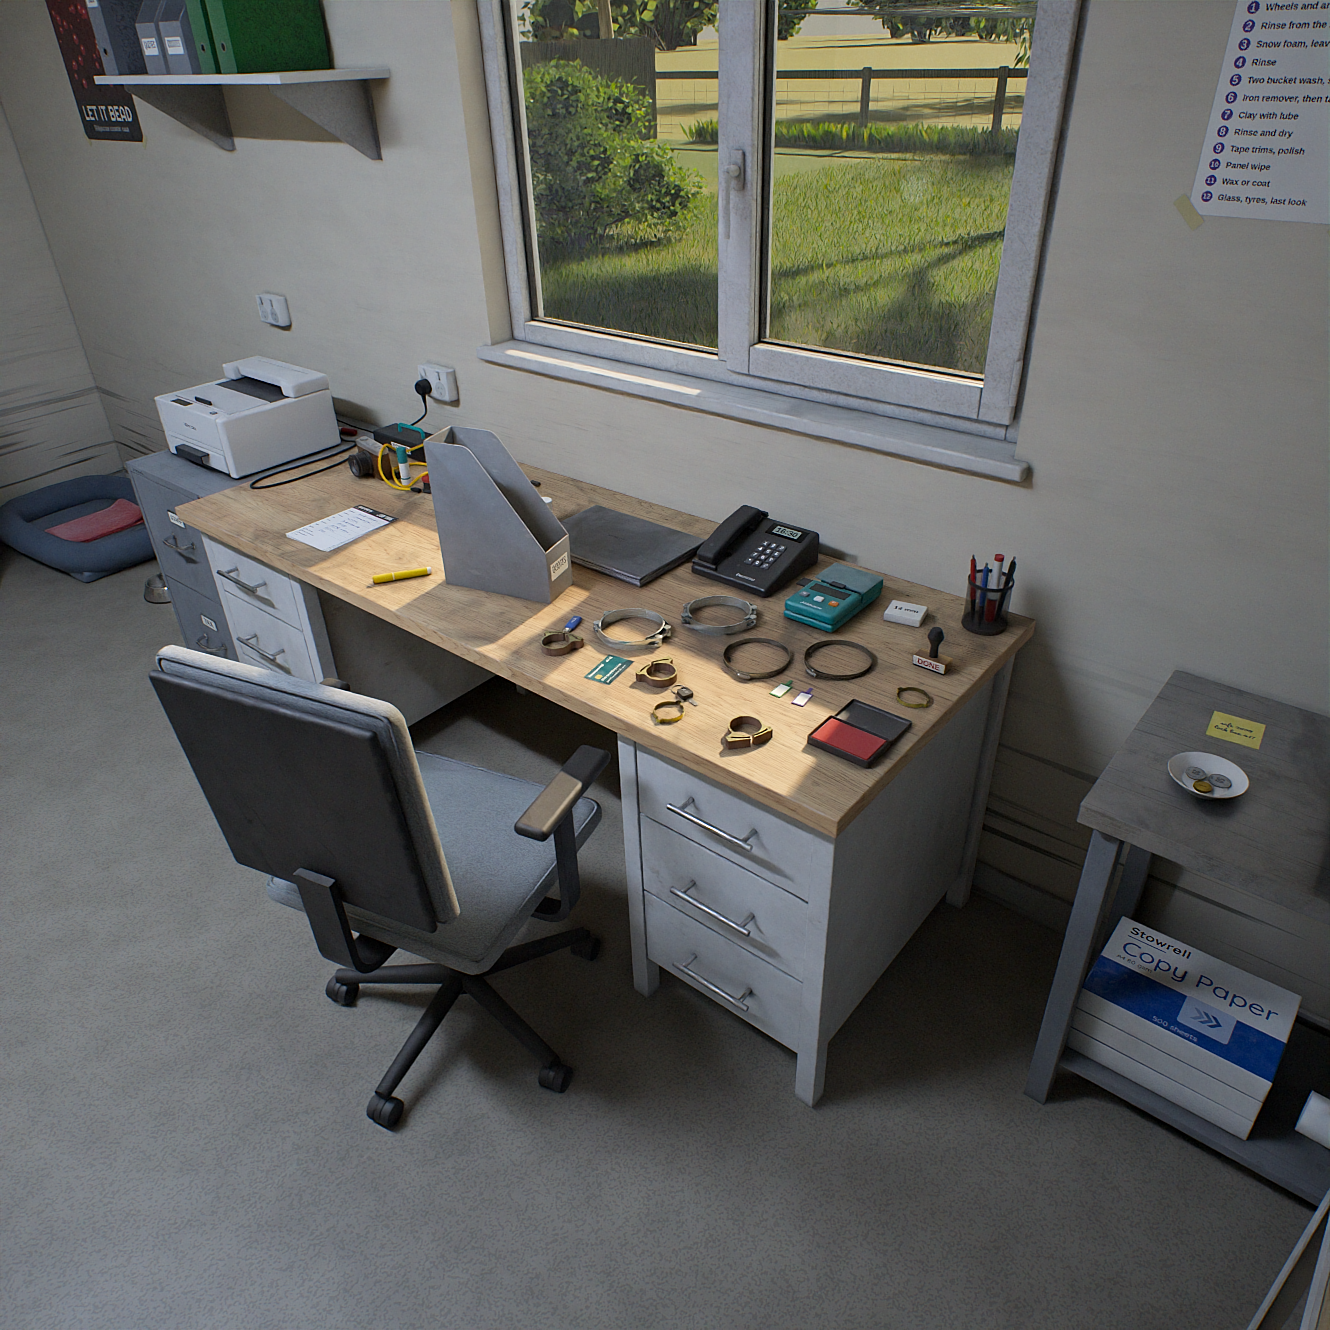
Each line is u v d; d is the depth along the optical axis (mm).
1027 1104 1834
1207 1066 1620
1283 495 1535
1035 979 2073
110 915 2306
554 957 2161
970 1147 1767
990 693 1931
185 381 3759
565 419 2502
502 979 2114
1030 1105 1832
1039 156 1600
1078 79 1474
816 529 2143
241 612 2566
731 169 1922
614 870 2381
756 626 1883
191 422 2696
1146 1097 1709
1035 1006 2016
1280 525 1556
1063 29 1504
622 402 2350
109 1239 1675
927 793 1824
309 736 1311
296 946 2209
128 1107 1884
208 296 3377
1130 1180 1708
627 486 2461
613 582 2052
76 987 2130
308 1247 1654
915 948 2152
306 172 2746
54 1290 1608
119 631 3440
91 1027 2041
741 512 2101
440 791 1923
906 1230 1648
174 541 2847
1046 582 1852
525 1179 1741
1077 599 1826
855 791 1467
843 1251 1623
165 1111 1874
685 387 2211
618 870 2381
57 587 3740
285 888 1735
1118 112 1459
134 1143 1821
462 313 2580
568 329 2483
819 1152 1767
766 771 1513
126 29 2625
